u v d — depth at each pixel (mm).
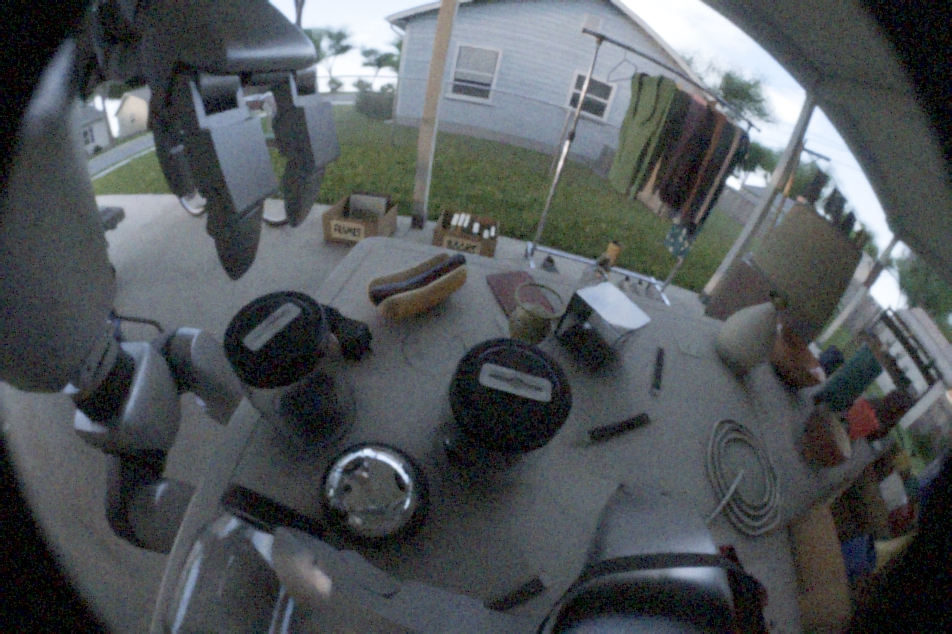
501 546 172
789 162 1175
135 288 982
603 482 224
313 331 155
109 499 82
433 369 291
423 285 337
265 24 58
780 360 390
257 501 105
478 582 148
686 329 450
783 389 375
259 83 72
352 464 166
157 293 1024
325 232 1671
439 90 1389
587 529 188
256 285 1282
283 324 152
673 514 52
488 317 368
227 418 335
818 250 206
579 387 308
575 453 245
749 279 1174
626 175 1360
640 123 1170
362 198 1823
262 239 1606
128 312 856
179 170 94
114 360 127
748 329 349
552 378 166
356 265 396
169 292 1061
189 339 264
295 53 76
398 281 330
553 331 372
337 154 135
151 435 151
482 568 157
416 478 182
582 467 234
